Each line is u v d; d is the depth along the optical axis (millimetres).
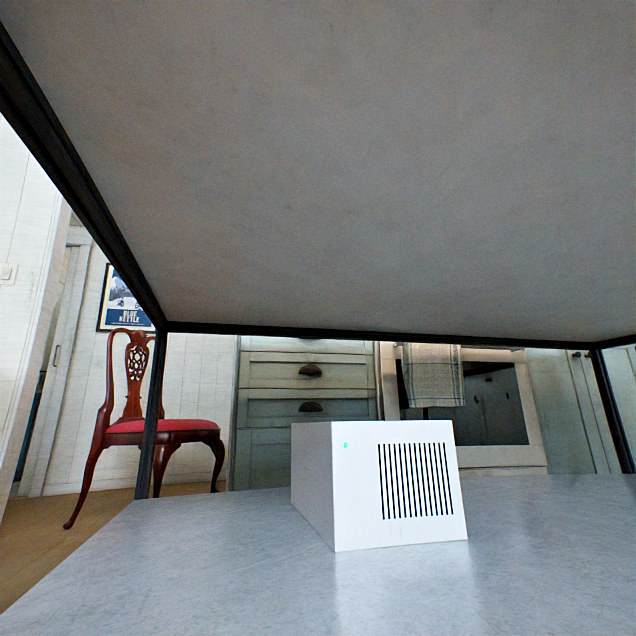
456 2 321
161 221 630
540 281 936
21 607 467
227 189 547
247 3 317
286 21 329
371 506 609
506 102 415
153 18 329
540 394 1809
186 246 717
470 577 490
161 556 592
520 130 453
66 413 2825
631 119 450
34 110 383
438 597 436
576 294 1039
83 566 576
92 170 509
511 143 473
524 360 1757
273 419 1456
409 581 475
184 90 391
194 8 321
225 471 2964
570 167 523
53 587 512
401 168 509
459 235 695
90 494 2610
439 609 410
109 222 611
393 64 367
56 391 2835
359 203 586
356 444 631
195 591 465
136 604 443
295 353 1553
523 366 1746
